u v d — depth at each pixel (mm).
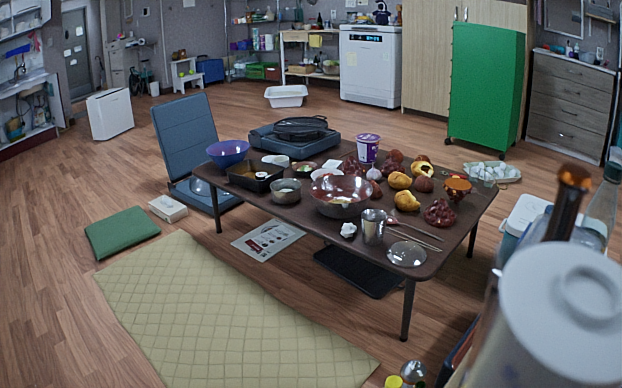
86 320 1133
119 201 1993
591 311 136
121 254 1520
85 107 5136
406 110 3427
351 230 1022
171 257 1501
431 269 892
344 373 981
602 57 2181
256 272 1418
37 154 3078
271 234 1642
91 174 2410
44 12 2794
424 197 1230
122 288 1308
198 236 1650
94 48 6375
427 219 1082
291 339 1108
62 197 2084
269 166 1394
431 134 2858
